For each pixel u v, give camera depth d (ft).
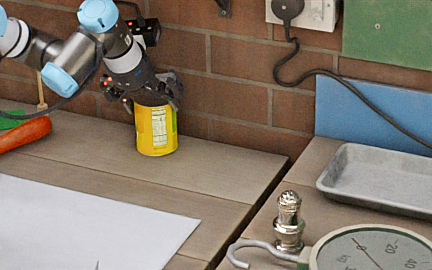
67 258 5.475
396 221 5.405
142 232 5.676
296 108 6.231
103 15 5.532
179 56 6.405
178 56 6.408
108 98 6.247
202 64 6.363
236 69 6.282
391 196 5.605
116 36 5.642
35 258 5.478
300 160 5.955
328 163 5.922
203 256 5.490
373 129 6.030
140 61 5.896
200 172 6.232
